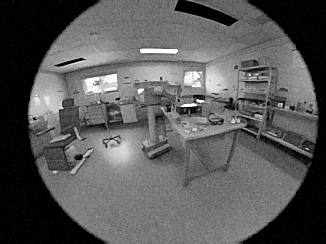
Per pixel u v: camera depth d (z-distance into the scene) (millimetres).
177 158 1510
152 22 1170
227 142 1849
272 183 749
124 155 1590
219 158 1412
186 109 1336
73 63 1921
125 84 3392
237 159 1319
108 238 385
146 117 3510
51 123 1700
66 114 1269
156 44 2040
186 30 1465
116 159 1467
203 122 927
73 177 933
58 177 846
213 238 417
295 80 1033
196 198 818
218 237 416
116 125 3252
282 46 1040
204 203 750
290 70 1071
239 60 2230
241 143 1742
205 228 509
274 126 1524
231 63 2553
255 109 2109
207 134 742
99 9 640
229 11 817
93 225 452
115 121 3340
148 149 1503
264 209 517
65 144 969
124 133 2548
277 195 589
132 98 3251
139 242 405
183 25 1300
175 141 2058
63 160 895
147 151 1516
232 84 2751
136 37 1587
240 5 654
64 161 899
